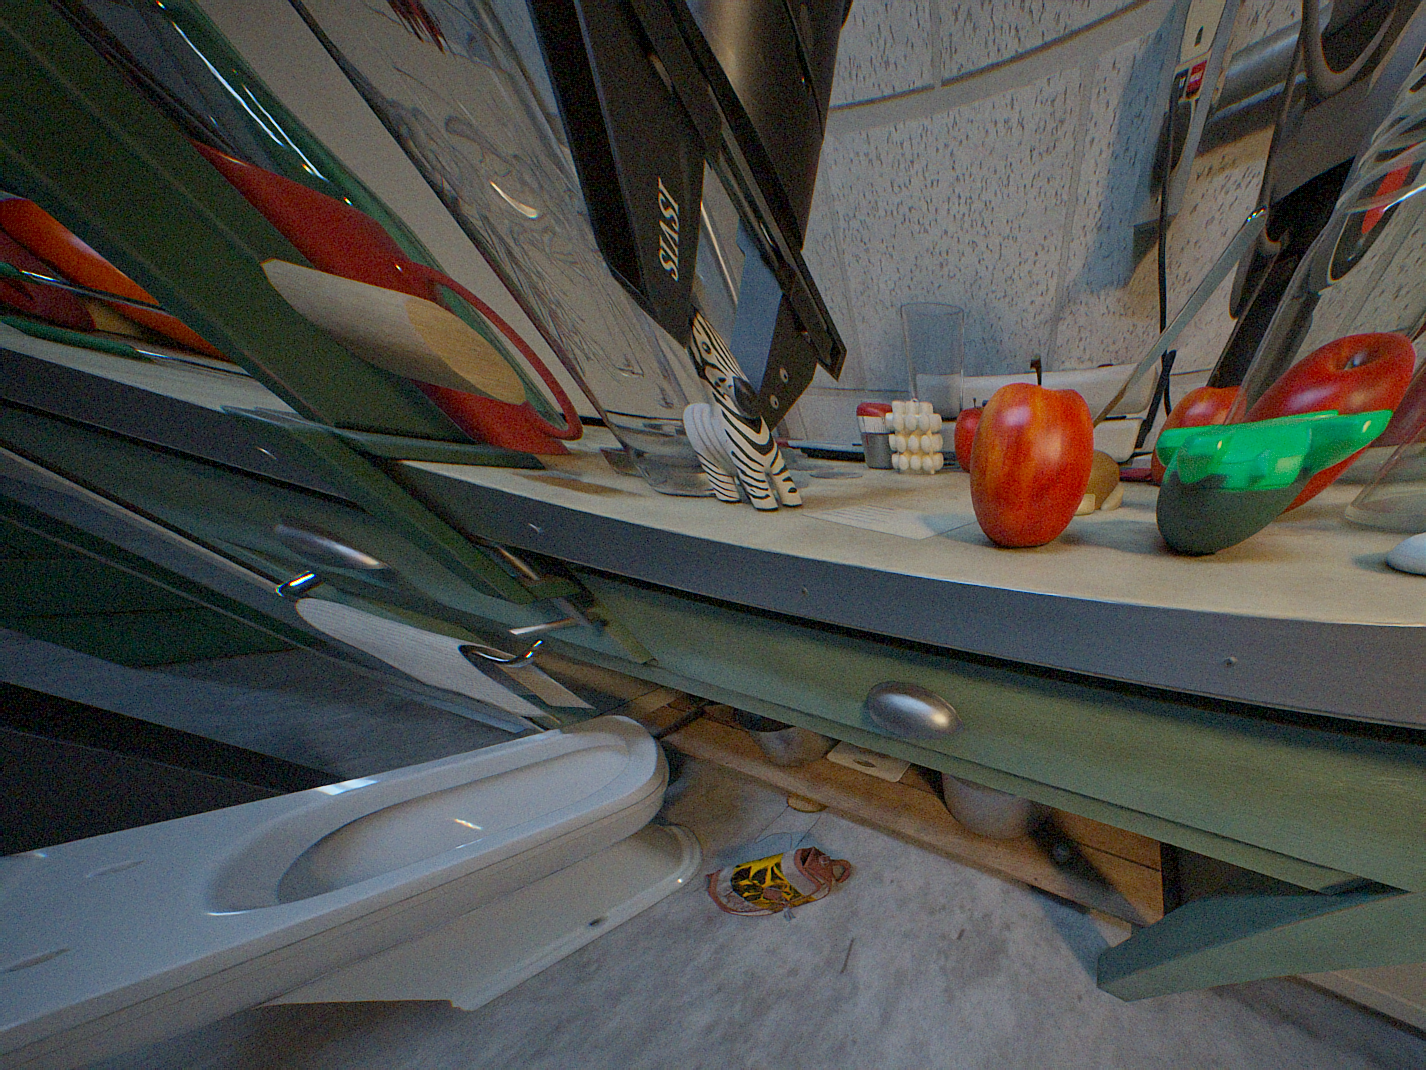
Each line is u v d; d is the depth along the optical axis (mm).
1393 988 576
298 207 286
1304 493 206
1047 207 510
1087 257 518
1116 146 475
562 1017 737
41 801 901
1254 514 147
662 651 380
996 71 483
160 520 708
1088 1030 696
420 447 265
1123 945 650
